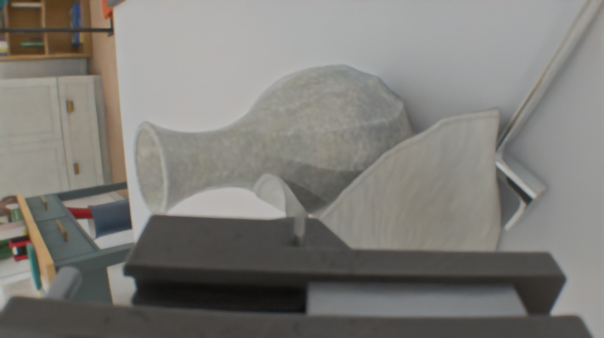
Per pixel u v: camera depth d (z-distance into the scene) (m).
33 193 3.000
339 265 0.078
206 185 0.156
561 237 0.163
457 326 0.066
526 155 0.170
